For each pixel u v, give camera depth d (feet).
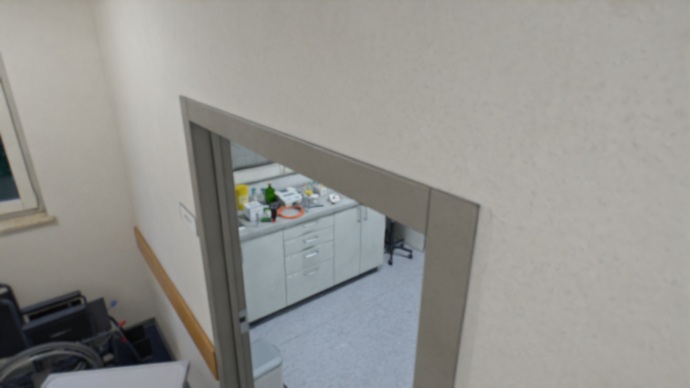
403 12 1.778
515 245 1.589
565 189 1.385
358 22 2.021
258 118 3.165
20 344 7.382
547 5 1.301
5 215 8.499
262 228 9.790
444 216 1.799
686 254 1.153
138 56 5.857
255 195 11.142
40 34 7.691
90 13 8.072
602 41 1.202
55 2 7.690
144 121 6.504
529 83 1.404
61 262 9.070
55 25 7.790
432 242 1.894
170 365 6.545
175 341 8.976
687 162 1.105
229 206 5.132
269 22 2.709
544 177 1.435
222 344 5.709
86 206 9.050
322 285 11.749
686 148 1.100
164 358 9.714
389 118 1.996
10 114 8.065
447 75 1.667
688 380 1.218
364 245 12.385
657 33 1.095
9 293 7.457
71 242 9.076
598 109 1.250
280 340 10.320
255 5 2.809
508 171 1.542
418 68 1.781
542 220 1.477
